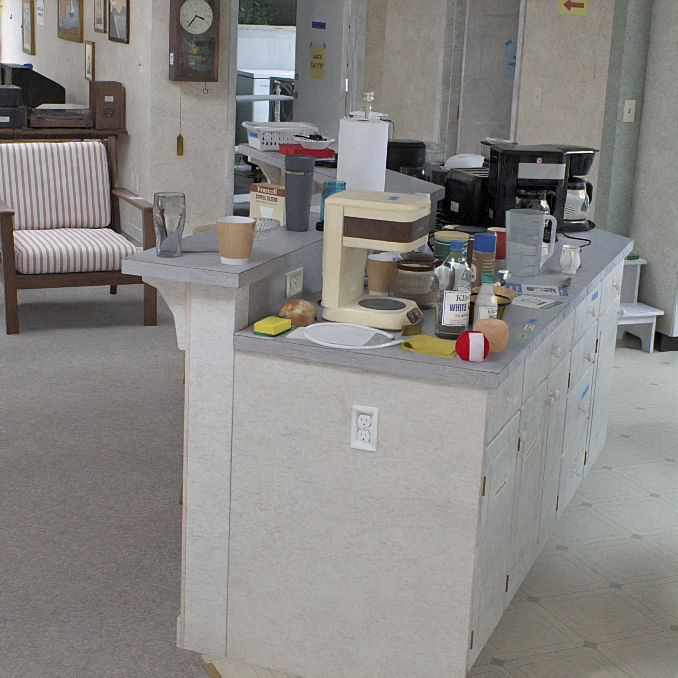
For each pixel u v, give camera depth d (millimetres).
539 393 3757
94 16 9924
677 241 6819
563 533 4561
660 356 6913
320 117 9827
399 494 3307
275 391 3367
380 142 4155
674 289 6865
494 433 3277
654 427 5750
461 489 3244
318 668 3506
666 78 6818
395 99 9290
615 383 6384
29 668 3503
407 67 9095
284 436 3387
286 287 3640
